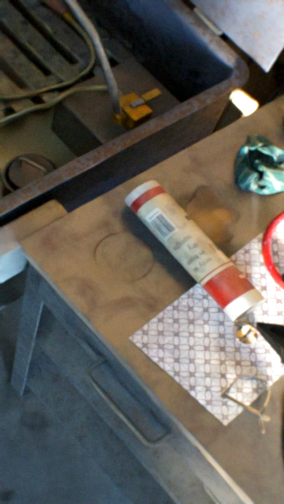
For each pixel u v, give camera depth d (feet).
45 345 4.910
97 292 3.762
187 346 3.705
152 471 4.717
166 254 3.893
